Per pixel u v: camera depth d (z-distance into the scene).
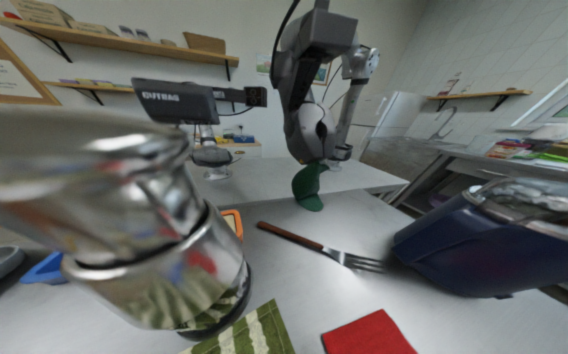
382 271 0.180
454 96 1.168
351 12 1.200
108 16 0.866
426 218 0.177
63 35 0.796
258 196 0.382
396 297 0.154
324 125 0.207
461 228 0.119
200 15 0.970
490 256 0.123
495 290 0.133
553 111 0.937
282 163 0.658
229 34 1.071
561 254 0.097
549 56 0.872
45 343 0.114
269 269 0.177
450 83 1.211
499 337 0.129
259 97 0.247
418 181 1.134
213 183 0.441
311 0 1.082
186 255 0.061
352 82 0.370
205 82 1.216
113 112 1.165
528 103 0.957
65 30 0.750
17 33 0.815
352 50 0.311
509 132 1.040
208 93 0.149
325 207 0.304
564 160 0.758
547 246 0.100
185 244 0.061
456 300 0.154
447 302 0.152
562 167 0.626
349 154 0.531
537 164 0.673
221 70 1.195
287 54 0.223
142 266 0.051
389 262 0.192
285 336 0.121
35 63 0.899
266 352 0.113
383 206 0.317
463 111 1.228
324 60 0.138
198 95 0.137
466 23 1.138
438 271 0.157
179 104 0.135
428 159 1.086
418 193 1.470
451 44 1.229
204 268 0.071
